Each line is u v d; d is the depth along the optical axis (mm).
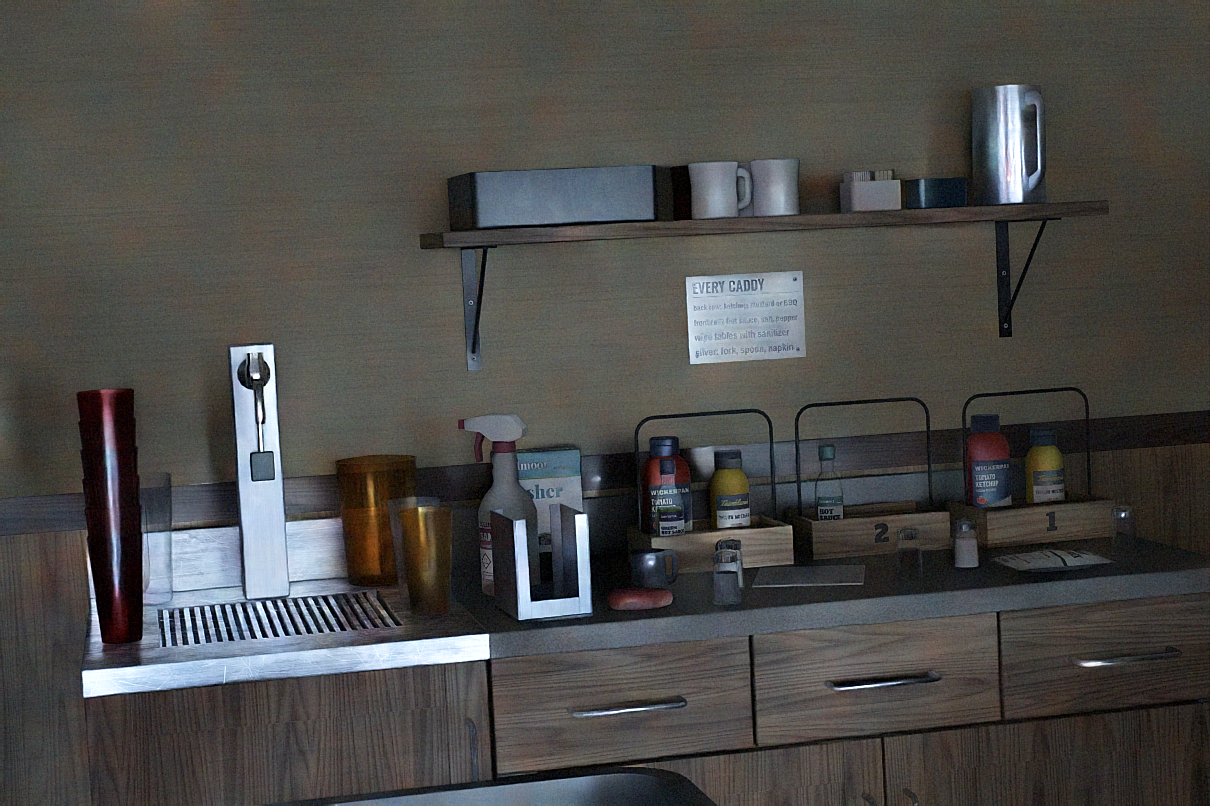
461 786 1552
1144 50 3706
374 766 2852
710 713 2958
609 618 2923
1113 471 3745
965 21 3626
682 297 3541
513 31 3446
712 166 3307
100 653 2850
